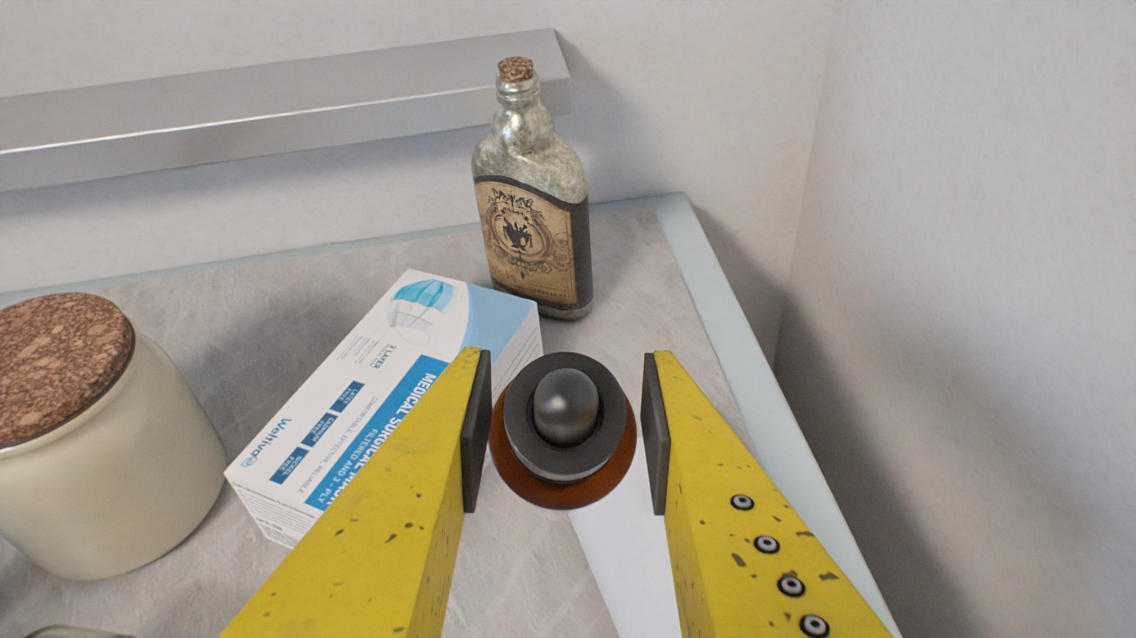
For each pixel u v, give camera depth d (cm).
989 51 43.3
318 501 38.6
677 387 14.2
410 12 54.9
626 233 65.0
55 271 64.0
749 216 73.5
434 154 62.9
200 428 45.1
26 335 40.2
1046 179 40.4
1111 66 35.1
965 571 54.7
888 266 58.7
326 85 52.1
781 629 8.9
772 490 11.4
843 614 9.1
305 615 8.9
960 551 54.9
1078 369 40.3
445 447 12.2
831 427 75.1
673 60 61.1
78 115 50.8
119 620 41.9
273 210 63.8
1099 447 39.7
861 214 61.7
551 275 53.5
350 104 49.9
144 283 63.6
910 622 64.7
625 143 65.5
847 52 59.7
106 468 38.8
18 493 37.2
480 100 51.3
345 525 10.4
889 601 68.2
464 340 46.7
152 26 52.4
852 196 62.8
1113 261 36.8
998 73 42.8
